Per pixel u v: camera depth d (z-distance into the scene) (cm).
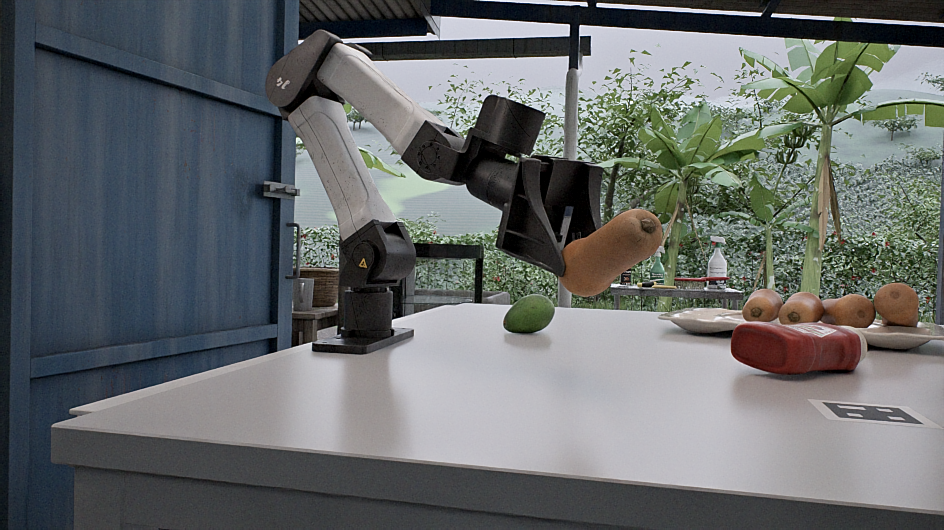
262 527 44.6
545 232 68.7
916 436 50.3
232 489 45.0
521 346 92.0
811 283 1026.4
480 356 82.3
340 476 42.3
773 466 42.0
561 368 75.4
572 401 58.8
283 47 206.9
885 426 53.1
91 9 149.7
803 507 36.6
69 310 147.3
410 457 41.8
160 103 168.0
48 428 143.7
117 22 155.9
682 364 80.6
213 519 45.4
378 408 54.2
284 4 206.6
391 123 86.1
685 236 1203.3
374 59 480.6
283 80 92.0
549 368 75.2
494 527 41.3
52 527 145.3
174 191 173.0
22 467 135.9
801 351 71.3
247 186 198.0
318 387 61.6
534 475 39.7
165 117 169.5
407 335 96.3
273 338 209.2
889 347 98.0
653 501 38.3
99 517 47.3
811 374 76.2
